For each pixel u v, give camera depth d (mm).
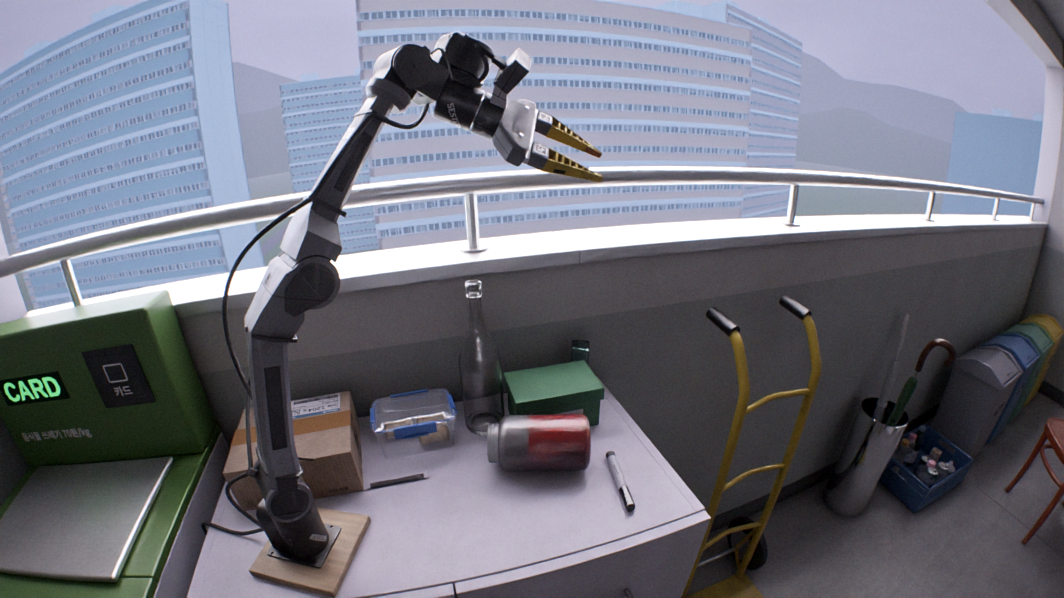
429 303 838
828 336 1238
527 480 709
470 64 496
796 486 1571
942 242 1287
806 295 1130
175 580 501
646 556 598
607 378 1031
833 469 1636
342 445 662
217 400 786
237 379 783
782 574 1266
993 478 1394
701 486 1336
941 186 1249
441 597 510
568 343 961
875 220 1222
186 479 639
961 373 1503
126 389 611
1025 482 1298
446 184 811
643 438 793
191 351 733
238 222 728
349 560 545
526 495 677
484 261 825
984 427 1394
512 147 503
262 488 486
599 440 796
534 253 851
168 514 560
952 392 1555
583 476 712
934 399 1801
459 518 635
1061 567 828
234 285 759
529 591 554
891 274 1236
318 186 423
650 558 604
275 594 489
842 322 1236
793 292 1109
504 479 713
